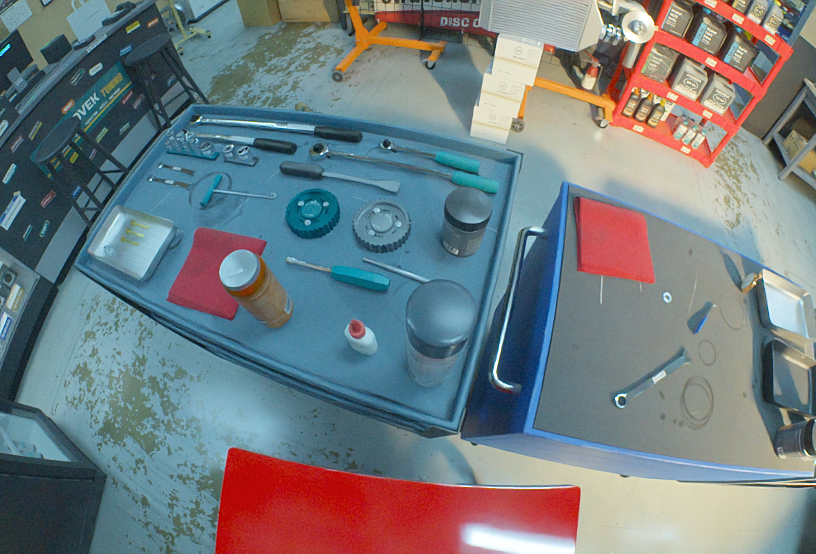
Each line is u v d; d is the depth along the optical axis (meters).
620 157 1.899
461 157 0.672
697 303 0.538
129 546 0.992
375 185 0.677
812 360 0.435
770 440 0.407
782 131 1.960
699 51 1.293
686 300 0.542
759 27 0.929
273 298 0.476
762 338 0.499
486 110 1.740
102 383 1.322
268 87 2.237
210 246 0.610
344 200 0.662
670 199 1.764
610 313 0.535
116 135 1.644
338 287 0.584
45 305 1.454
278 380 1.159
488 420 0.762
